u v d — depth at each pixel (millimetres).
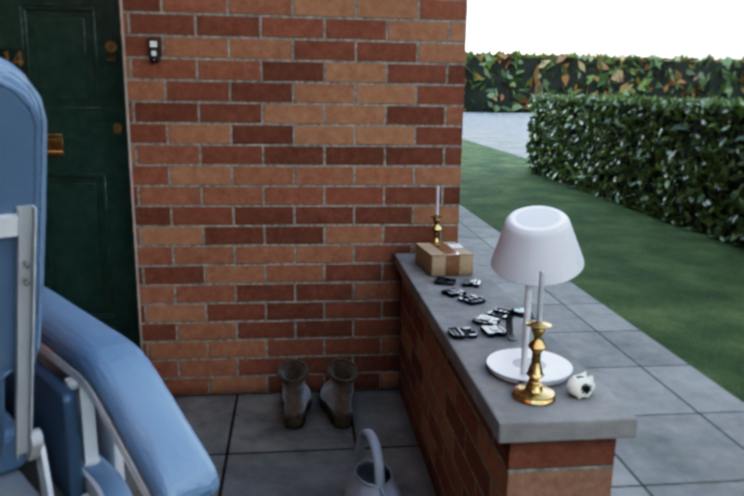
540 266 1446
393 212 2676
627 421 1368
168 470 1083
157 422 1140
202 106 2510
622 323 3689
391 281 2736
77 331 1308
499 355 1634
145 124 2501
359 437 1915
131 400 1159
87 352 1236
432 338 2126
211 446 2360
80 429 1306
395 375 2826
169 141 2524
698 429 2538
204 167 2558
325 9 2484
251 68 2500
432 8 2525
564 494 1412
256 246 2645
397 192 2660
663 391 2856
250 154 2566
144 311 2651
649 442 2437
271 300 2698
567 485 1408
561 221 1461
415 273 2413
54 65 2647
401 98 2584
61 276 2826
